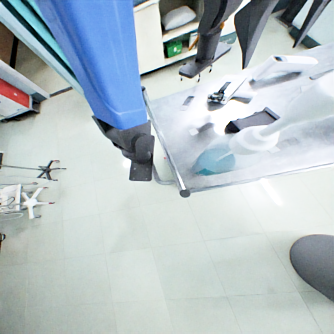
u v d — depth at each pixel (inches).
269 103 9.83
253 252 32.93
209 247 35.38
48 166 52.76
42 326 39.14
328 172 34.26
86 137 57.98
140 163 9.94
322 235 30.49
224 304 31.31
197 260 35.14
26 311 41.54
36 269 44.94
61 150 59.17
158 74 59.32
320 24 39.89
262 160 8.78
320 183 33.96
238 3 8.03
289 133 8.89
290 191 34.93
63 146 59.63
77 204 48.86
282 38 49.80
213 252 34.84
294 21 45.31
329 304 27.54
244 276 31.97
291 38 48.89
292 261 30.40
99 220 44.96
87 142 56.96
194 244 36.40
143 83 59.82
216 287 32.57
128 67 3.21
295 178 35.54
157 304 34.30
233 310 30.64
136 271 37.71
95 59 2.60
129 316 34.92
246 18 5.09
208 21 8.72
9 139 70.68
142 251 38.92
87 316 37.18
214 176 9.18
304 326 27.43
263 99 10.03
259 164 8.75
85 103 65.02
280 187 35.72
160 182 11.56
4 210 47.46
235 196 37.58
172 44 50.89
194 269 34.70
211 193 39.29
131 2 2.33
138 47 45.44
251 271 31.95
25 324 40.44
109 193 47.15
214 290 32.49
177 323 32.24
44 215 50.80
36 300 41.83
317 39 42.03
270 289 30.25
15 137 69.97
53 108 69.85
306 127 8.76
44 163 59.22
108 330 35.06
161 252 37.70
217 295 32.08
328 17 37.92
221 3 7.66
